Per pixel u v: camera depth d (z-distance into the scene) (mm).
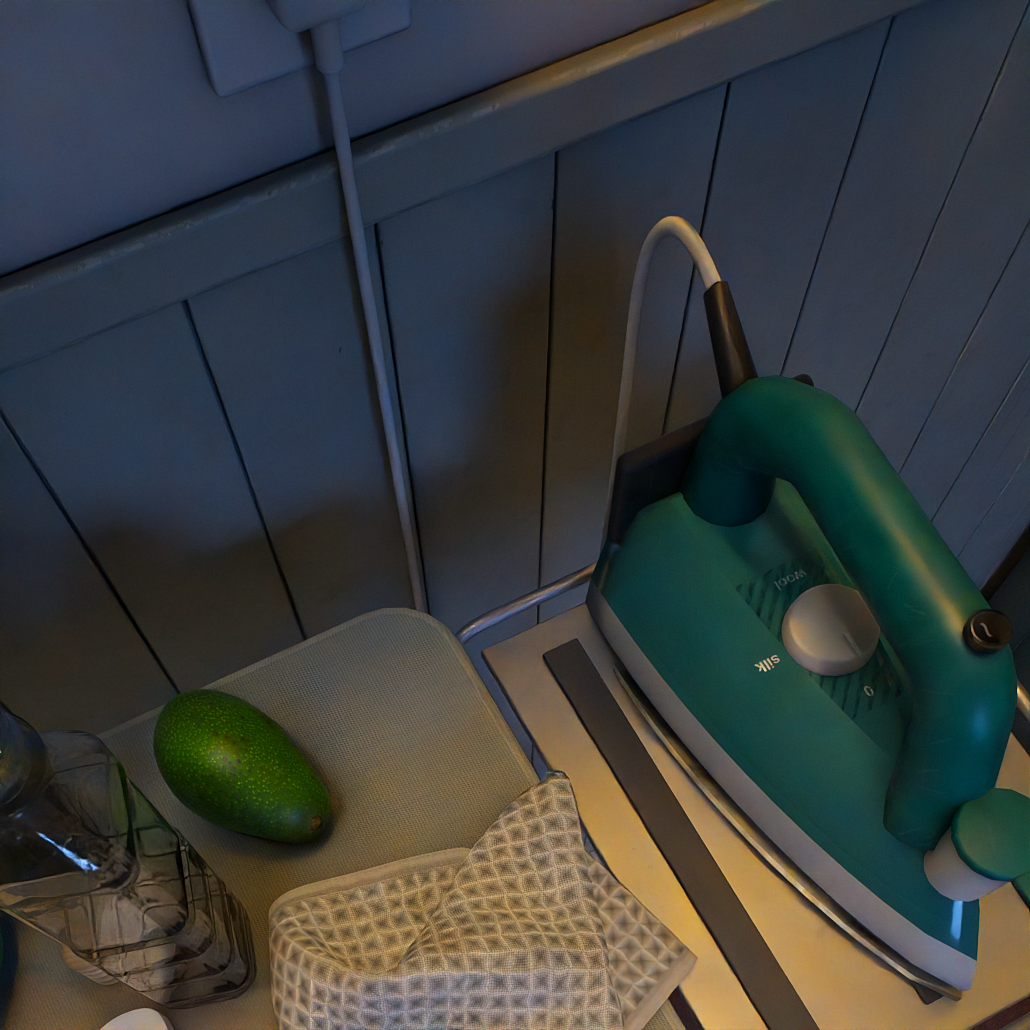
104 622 508
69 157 325
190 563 502
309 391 445
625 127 407
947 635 302
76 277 349
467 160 381
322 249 389
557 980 368
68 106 312
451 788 427
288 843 420
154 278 362
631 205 441
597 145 408
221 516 484
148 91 319
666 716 435
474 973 356
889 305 593
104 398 400
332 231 379
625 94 388
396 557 576
